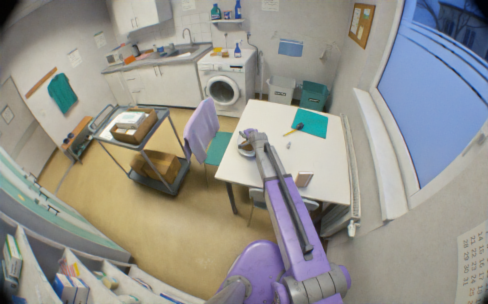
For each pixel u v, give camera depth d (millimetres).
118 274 770
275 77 2219
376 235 658
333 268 315
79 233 729
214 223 1521
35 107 1015
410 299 252
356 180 1002
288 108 1339
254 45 1981
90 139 2073
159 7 1434
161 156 1618
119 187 1737
